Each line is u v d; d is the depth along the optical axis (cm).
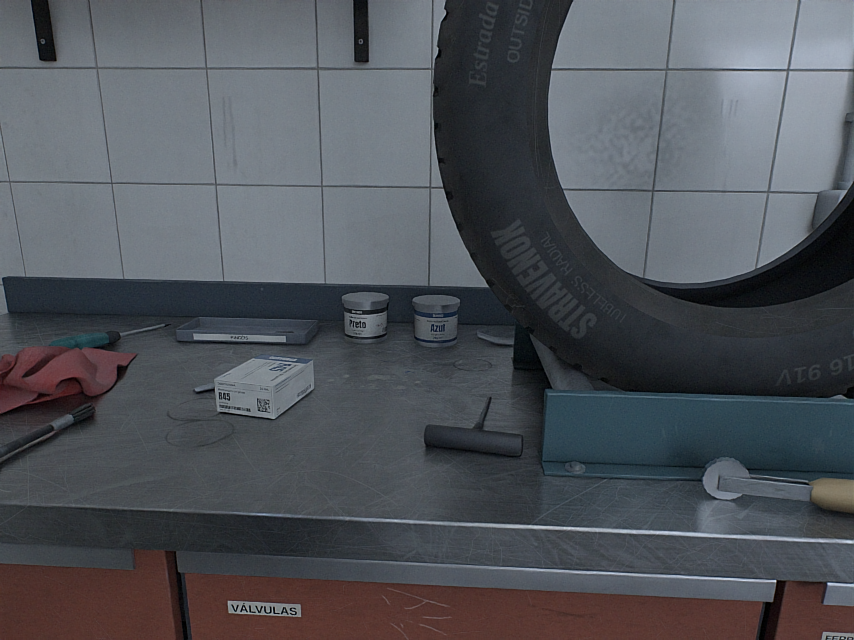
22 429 60.2
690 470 52.7
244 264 107.7
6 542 47.8
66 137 103.5
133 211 106.3
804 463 52.4
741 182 98.9
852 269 71.2
